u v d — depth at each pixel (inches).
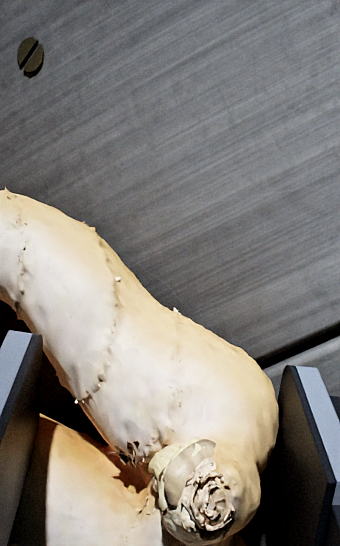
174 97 5.53
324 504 3.77
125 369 4.68
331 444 4.09
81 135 5.72
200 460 4.23
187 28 5.47
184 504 4.08
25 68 5.75
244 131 5.44
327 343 5.49
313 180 5.36
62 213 5.31
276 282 5.48
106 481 4.81
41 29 5.73
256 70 5.39
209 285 5.59
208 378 4.67
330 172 5.33
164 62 5.53
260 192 5.45
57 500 4.63
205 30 5.44
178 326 4.95
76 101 5.71
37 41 5.74
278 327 5.50
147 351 4.73
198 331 5.01
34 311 4.87
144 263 5.69
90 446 5.09
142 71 5.57
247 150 5.45
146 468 4.78
